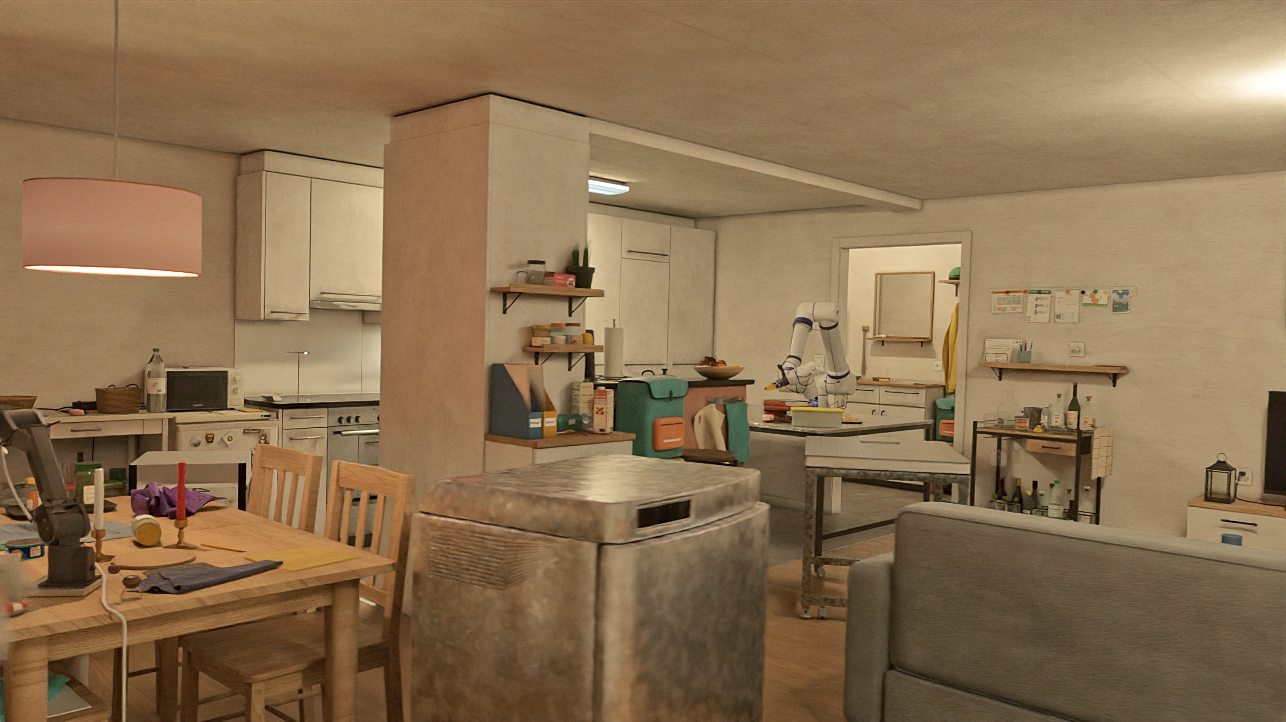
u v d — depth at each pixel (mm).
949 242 6711
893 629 3107
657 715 2181
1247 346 5491
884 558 3247
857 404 8974
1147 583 2562
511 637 2244
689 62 3549
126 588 2094
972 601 2906
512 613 2241
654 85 3891
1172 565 2530
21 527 2621
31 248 2432
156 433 4949
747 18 3041
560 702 2169
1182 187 5711
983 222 6543
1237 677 2430
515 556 2233
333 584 2466
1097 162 5275
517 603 2232
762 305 7812
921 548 3015
